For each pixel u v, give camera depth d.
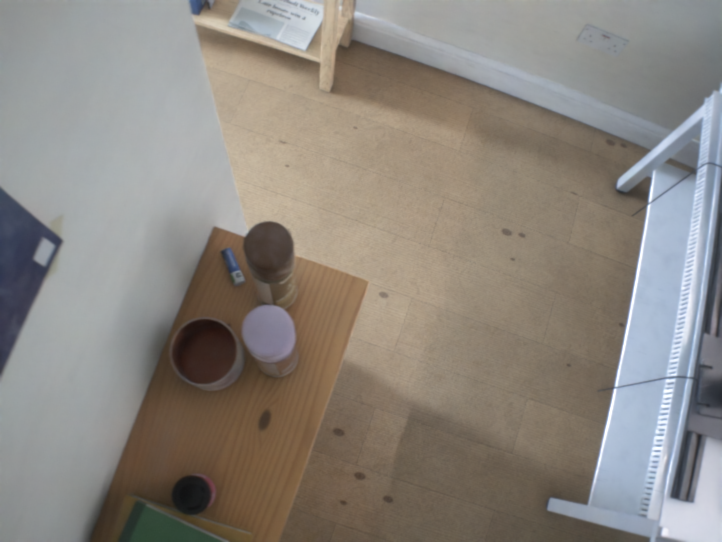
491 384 2.097
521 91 2.322
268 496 0.767
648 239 2.016
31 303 0.412
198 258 0.823
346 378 2.063
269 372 0.764
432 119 2.311
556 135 2.340
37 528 0.553
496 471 2.030
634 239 2.266
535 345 2.140
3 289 0.371
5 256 0.361
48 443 0.523
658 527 1.319
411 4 2.097
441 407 2.066
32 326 0.430
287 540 1.928
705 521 1.329
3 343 0.391
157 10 0.448
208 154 0.706
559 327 2.162
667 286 1.982
